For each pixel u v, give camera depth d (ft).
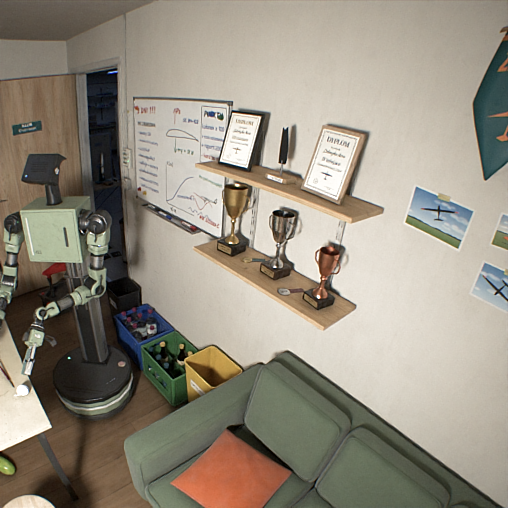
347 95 3.225
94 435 6.857
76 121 9.180
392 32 2.588
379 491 3.615
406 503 3.346
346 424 4.112
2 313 4.971
